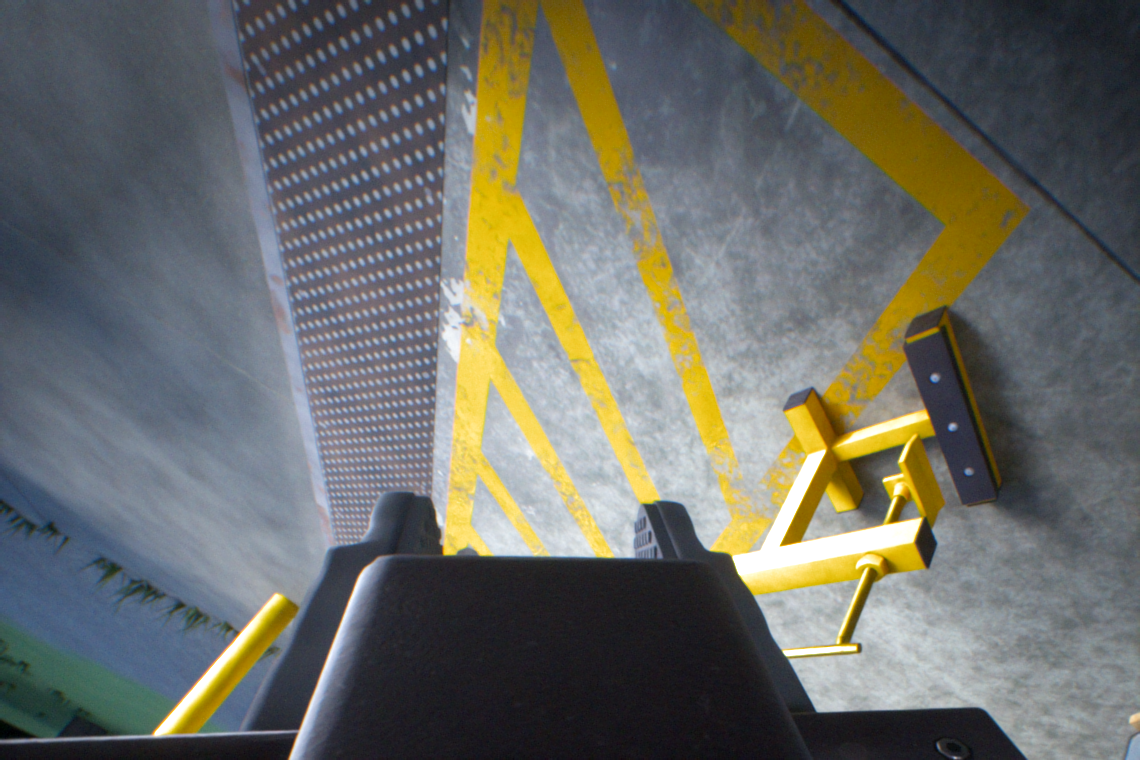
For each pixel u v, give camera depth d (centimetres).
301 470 211.8
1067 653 150.9
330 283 144.5
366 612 5.0
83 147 140.5
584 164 105.2
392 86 106.8
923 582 150.2
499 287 129.3
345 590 11.6
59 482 297.5
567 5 89.9
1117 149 81.0
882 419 121.4
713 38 86.9
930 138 86.6
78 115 134.3
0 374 236.1
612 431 148.6
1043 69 77.9
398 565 5.6
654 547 14.8
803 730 8.2
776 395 125.7
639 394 137.5
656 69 91.8
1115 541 123.5
